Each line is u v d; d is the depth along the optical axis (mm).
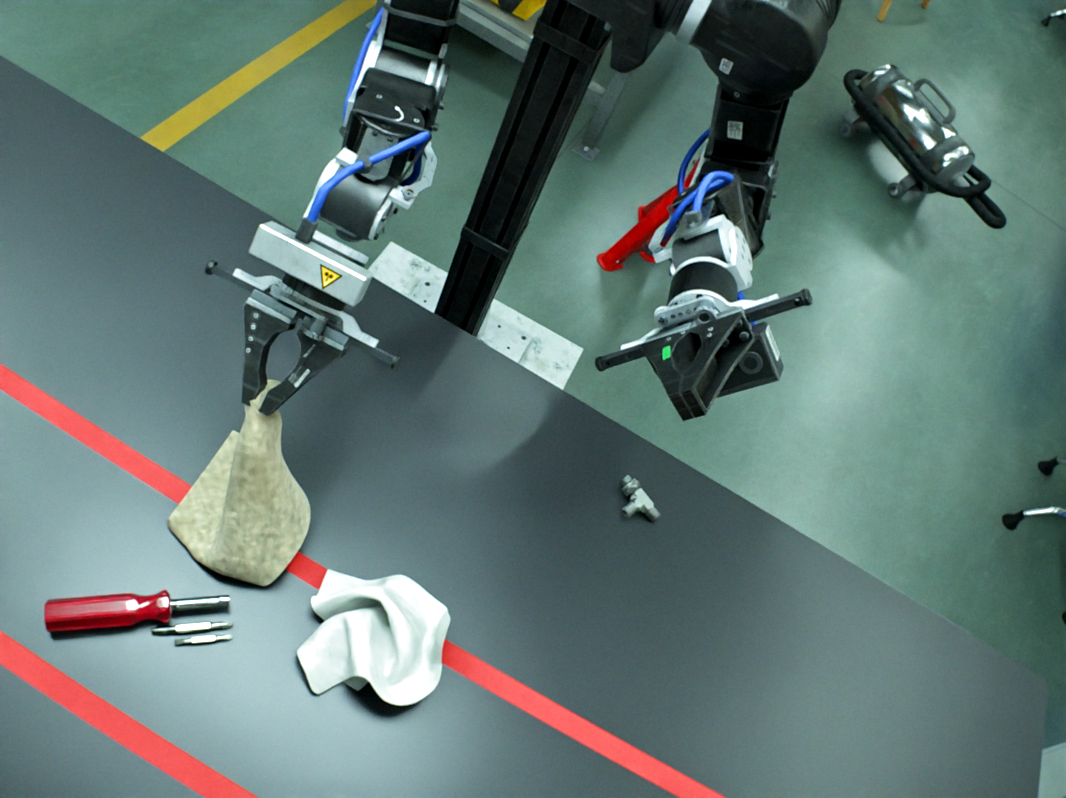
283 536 743
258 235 608
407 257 1343
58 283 863
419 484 870
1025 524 2124
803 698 871
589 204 2254
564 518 901
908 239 2643
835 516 1941
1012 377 2437
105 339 847
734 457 1942
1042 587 2025
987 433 2266
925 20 3649
